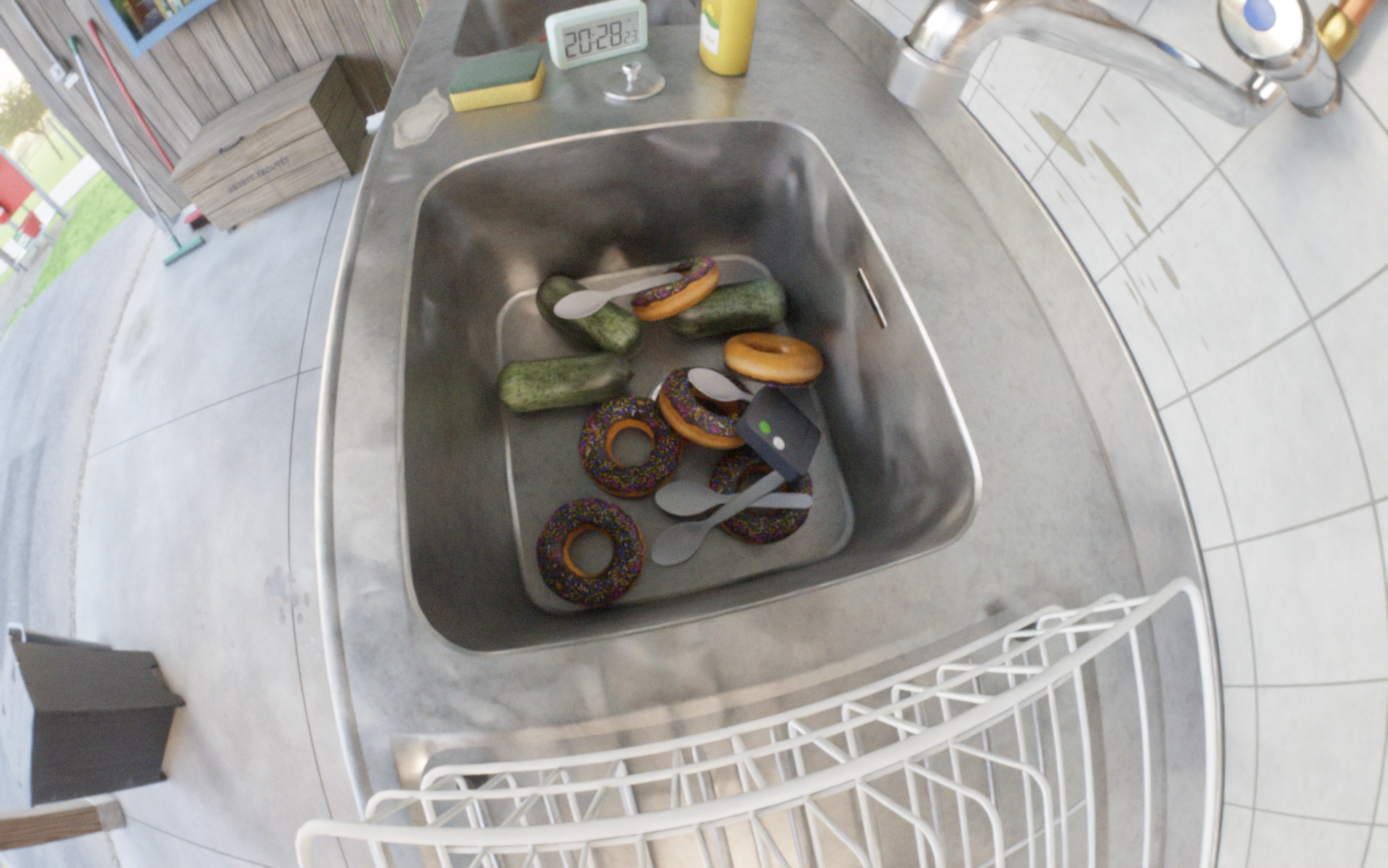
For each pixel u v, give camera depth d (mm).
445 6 528
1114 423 274
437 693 230
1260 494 152
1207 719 116
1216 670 172
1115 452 276
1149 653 233
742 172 459
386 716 222
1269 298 129
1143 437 247
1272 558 140
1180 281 193
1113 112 196
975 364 308
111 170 1051
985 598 253
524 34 715
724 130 405
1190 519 209
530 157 387
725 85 415
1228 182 133
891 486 396
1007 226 341
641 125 386
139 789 695
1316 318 99
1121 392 262
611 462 459
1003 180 326
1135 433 254
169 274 1443
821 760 228
